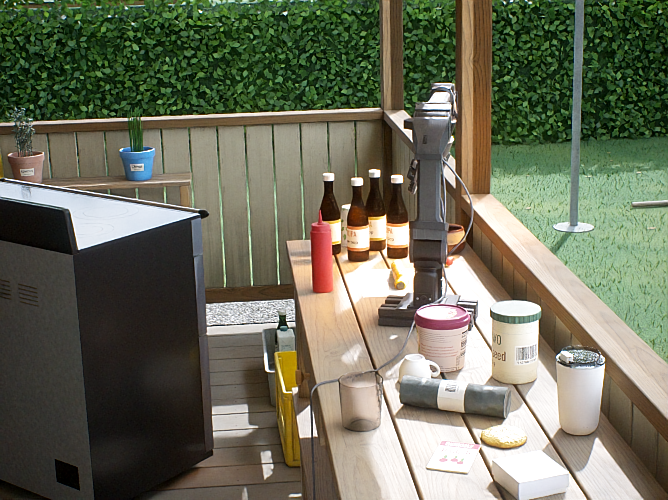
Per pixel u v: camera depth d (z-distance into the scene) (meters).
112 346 3.481
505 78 9.462
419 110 2.669
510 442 2.019
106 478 3.536
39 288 3.437
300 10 9.226
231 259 5.256
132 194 5.138
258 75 9.389
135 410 3.596
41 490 3.664
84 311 3.373
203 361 3.818
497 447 2.025
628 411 2.147
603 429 2.087
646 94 9.674
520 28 9.407
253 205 5.201
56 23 9.062
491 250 3.243
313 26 9.273
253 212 5.209
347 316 2.736
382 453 2.014
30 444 3.644
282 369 4.238
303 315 2.752
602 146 9.394
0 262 3.524
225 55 9.233
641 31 9.490
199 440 3.856
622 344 2.187
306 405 3.407
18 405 3.635
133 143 4.895
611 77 9.567
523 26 9.481
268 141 5.133
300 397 3.461
